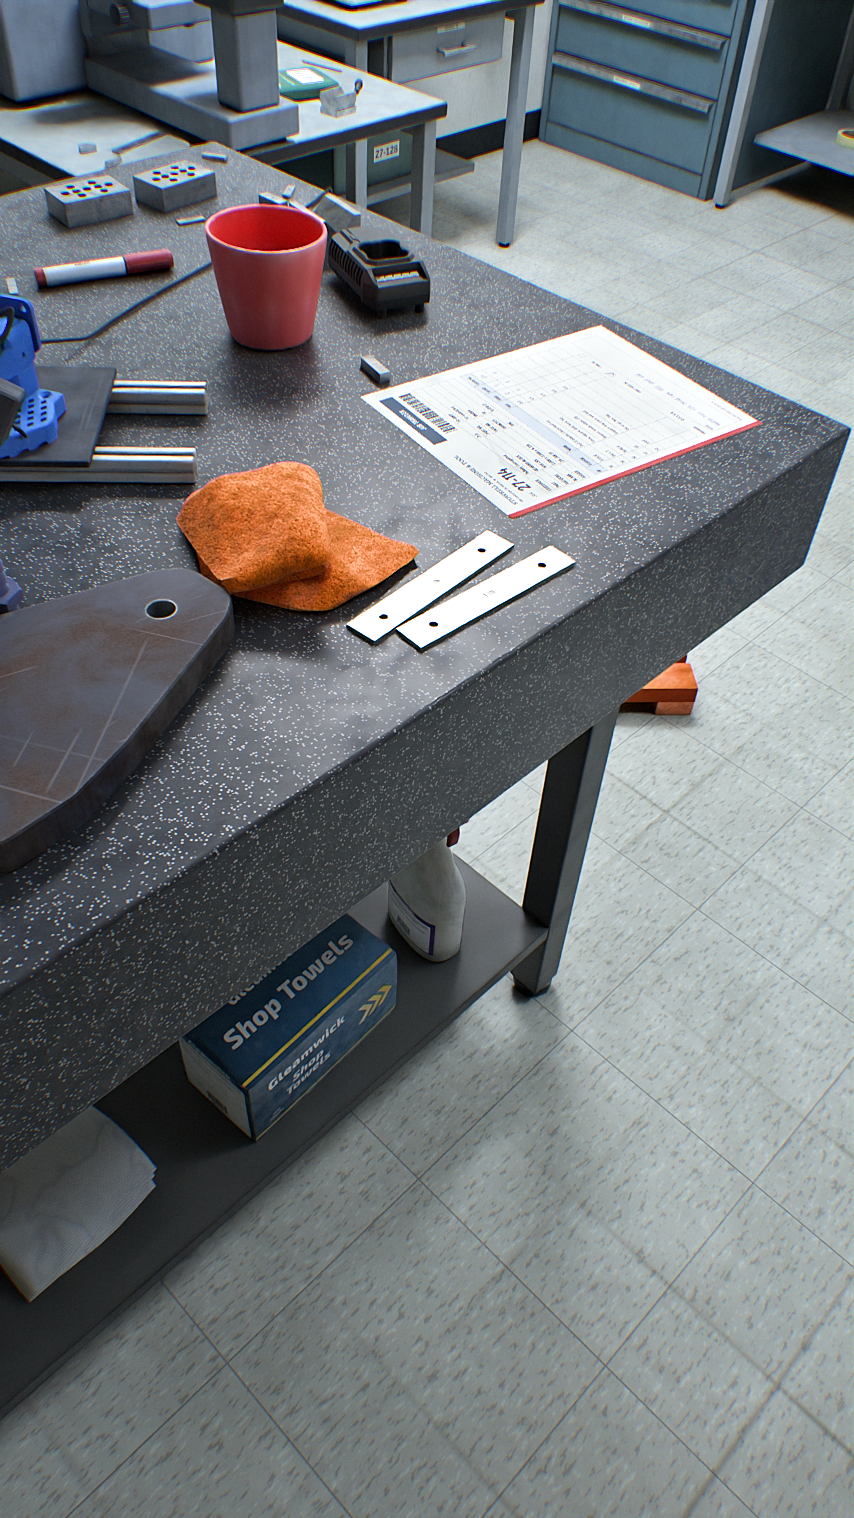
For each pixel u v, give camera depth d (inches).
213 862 24.41
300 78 96.98
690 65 141.26
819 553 94.16
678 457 36.47
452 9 108.77
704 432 37.63
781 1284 52.72
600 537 33.12
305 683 28.09
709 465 36.23
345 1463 46.77
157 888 23.54
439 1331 50.55
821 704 81.08
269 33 82.39
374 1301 51.30
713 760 76.57
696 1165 56.58
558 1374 49.56
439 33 110.19
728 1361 50.27
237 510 30.12
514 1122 57.69
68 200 46.22
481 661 29.01
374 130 94.21
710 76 140.15
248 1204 54.08
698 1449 47.78
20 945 22.36
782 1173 56.51
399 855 30.91
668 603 35.04
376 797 28.15
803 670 83.59
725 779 75.39
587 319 43.15
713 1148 57.25
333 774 26.10
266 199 49.16
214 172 49.25
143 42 94.93
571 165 156.15
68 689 26.08
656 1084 59.58
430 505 33.82
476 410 37.86
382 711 27.54
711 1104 58.94
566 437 36.94
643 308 125.31
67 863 23.83
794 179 157.00
